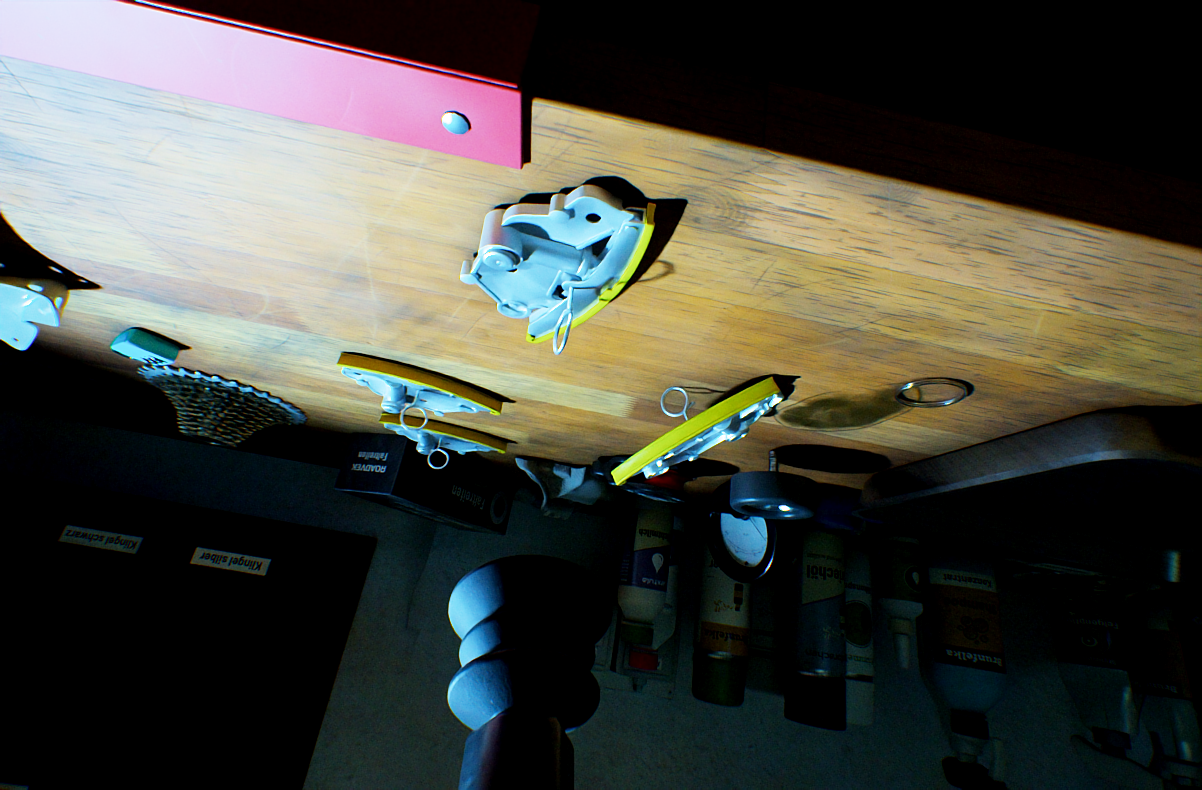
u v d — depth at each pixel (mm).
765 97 164
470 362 337
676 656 723
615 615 731
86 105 183
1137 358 222
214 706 655
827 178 162
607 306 250
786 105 164
